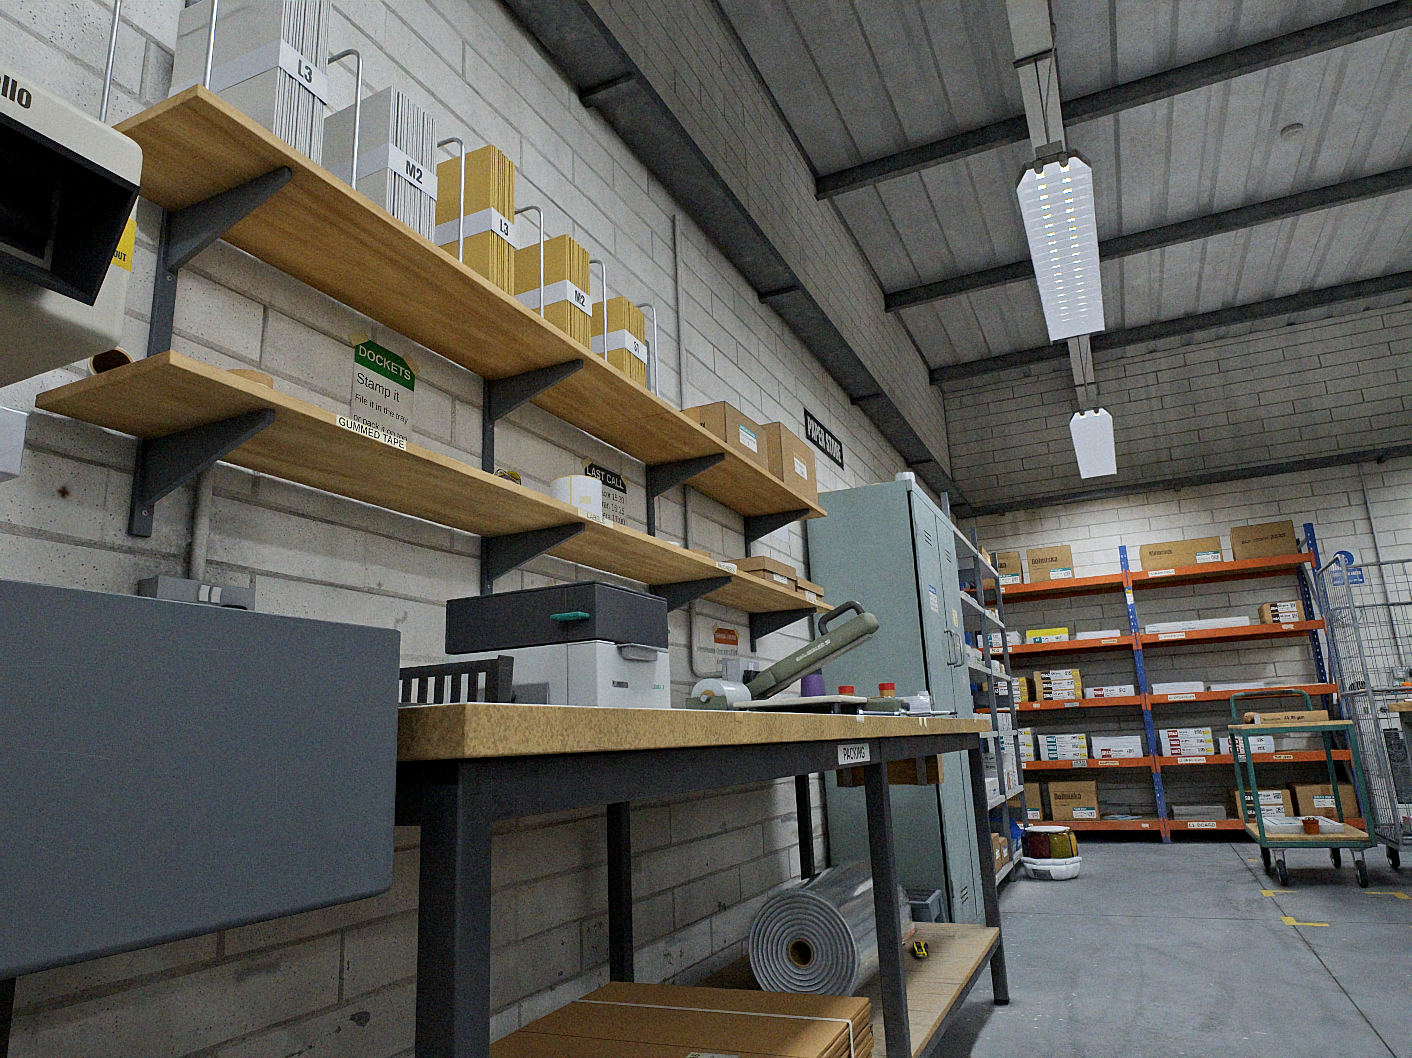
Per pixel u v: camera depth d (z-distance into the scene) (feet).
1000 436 25.639
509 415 6.641
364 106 4.744
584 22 7.507
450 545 5.869
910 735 6.259
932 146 15.253
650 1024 5.103
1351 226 18.492
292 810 1.736
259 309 4.732
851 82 13.784
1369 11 12.767
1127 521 23.796
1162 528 23.410
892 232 18.138
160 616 1.549
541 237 5.819
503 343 5.823
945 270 19.632
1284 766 21.313
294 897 1.713
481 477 4.848
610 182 8.669
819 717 4.502
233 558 4.392
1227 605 22.449
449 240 5.396
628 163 9.097
